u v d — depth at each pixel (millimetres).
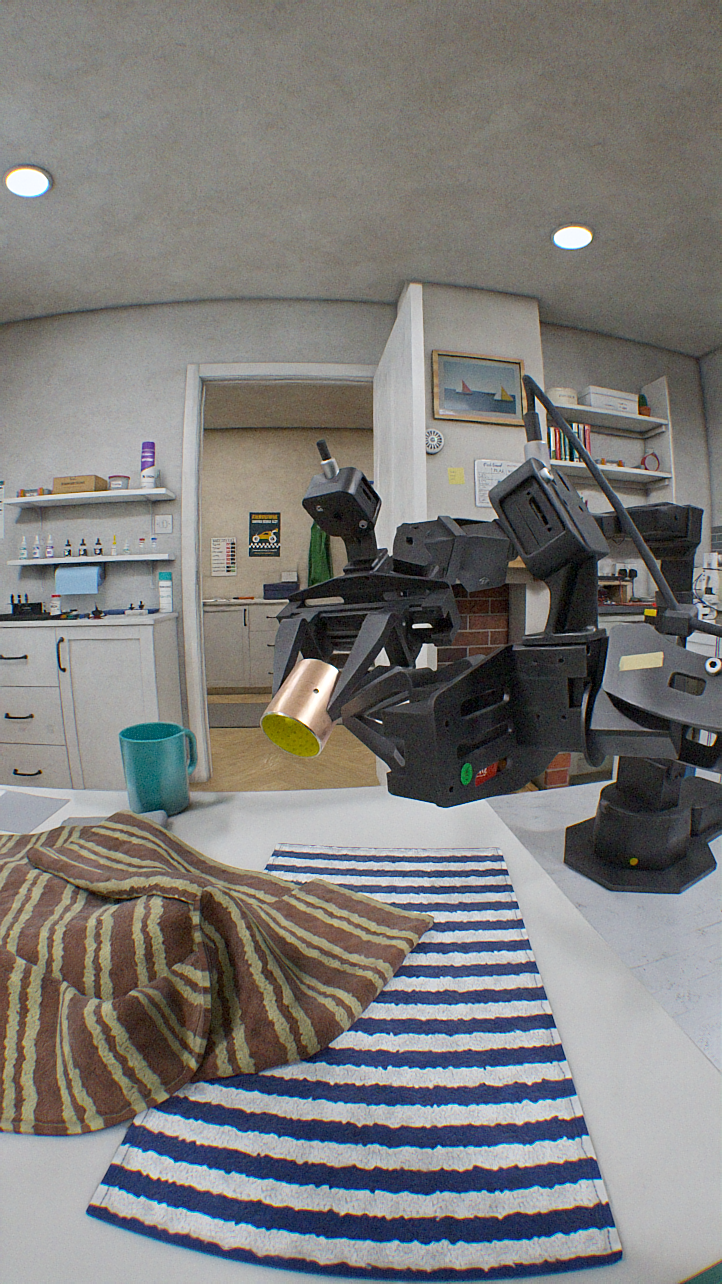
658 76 815
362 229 1751
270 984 250
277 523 4727
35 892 319
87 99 873
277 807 584
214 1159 153
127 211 1457
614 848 568
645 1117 168
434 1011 267
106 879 325
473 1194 139
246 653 4361
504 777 210
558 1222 117
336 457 4763
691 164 1144
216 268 1965
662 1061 203
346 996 266
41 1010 209
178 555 2339
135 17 634
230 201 1507
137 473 2274
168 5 623
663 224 1515
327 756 2865
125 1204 117
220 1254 102
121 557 2156
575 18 684
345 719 292
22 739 1880
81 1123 155
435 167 1370
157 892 303
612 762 2291
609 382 2616
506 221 1661
